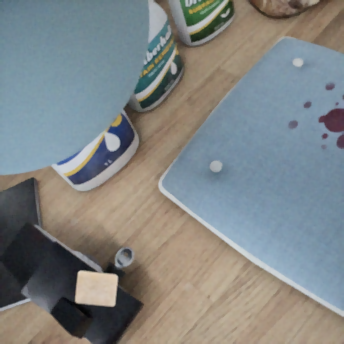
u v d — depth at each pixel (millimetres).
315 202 354
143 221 437
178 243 412
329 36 512
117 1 58
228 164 409
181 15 514
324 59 445
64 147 73
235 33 561
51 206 483
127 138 458
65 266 297
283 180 375
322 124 395
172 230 422
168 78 506
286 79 440
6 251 349
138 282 401
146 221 436
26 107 53
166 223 429
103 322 294
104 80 65
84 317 274
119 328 296
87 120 70
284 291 357
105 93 68
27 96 51
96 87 64
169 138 489
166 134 494
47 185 502
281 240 351
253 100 438
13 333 404
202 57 551
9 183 524
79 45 53
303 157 381
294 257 341
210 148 423
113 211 455
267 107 426
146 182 464
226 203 385
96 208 463
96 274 291
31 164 73
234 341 345
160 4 651
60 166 423
